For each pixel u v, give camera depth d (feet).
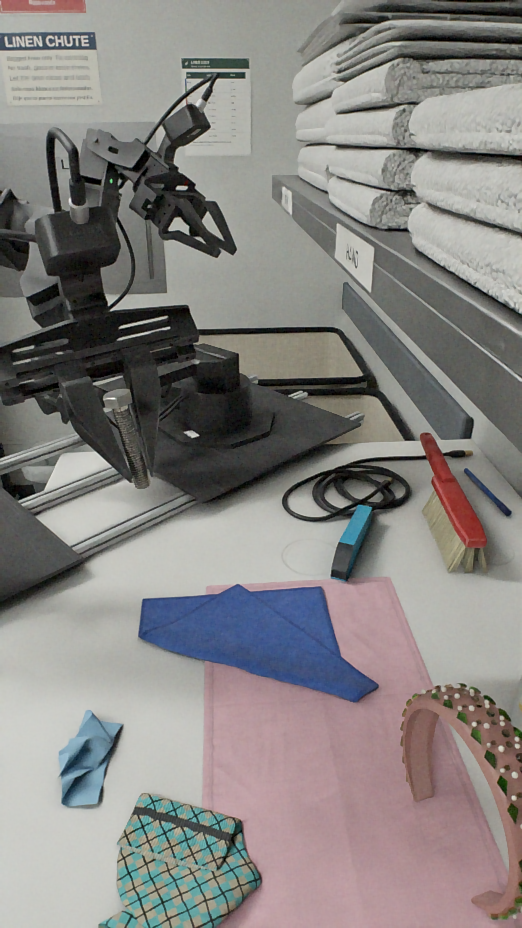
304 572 2.559
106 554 2.667
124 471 1.366
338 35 1.760
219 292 7.326
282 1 5.976
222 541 2.755
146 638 2.179
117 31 5.993
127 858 1.524
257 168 6.702
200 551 2.688
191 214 2.384
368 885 1.471
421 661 2.118
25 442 8.074
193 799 1.674
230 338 7.359
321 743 1.829
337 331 7.272
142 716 1.918
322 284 7.373
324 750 1.807
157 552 2.681
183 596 2.414
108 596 2.423
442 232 0.812
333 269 7.296
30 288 1.457
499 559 2.635
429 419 4.447
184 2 5.920
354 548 2.541
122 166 2.519
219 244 2.667
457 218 0.795
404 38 1.071
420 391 4.627
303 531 2.824
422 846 1.555
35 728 1.875
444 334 0.747
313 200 1.725
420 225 0.912
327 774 1.738
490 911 1.338
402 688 2.014
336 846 1.556
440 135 0.764
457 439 3.925
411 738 1.640
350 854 1.536
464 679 2.049
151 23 5.983
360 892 1.455
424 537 2.781
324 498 3.040
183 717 1.916
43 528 2.691
